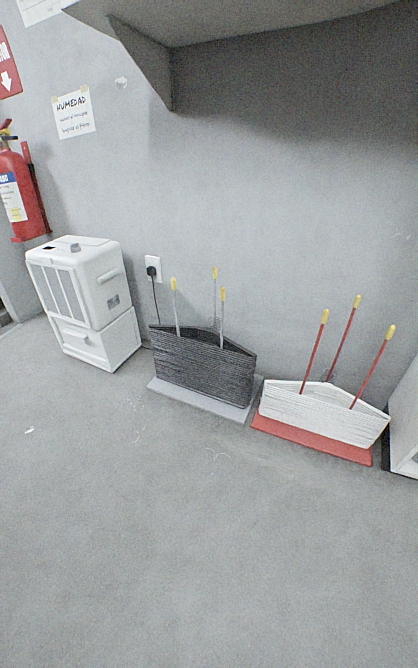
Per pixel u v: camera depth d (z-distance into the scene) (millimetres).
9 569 568
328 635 471
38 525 669
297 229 759
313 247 768
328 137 586
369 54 454
